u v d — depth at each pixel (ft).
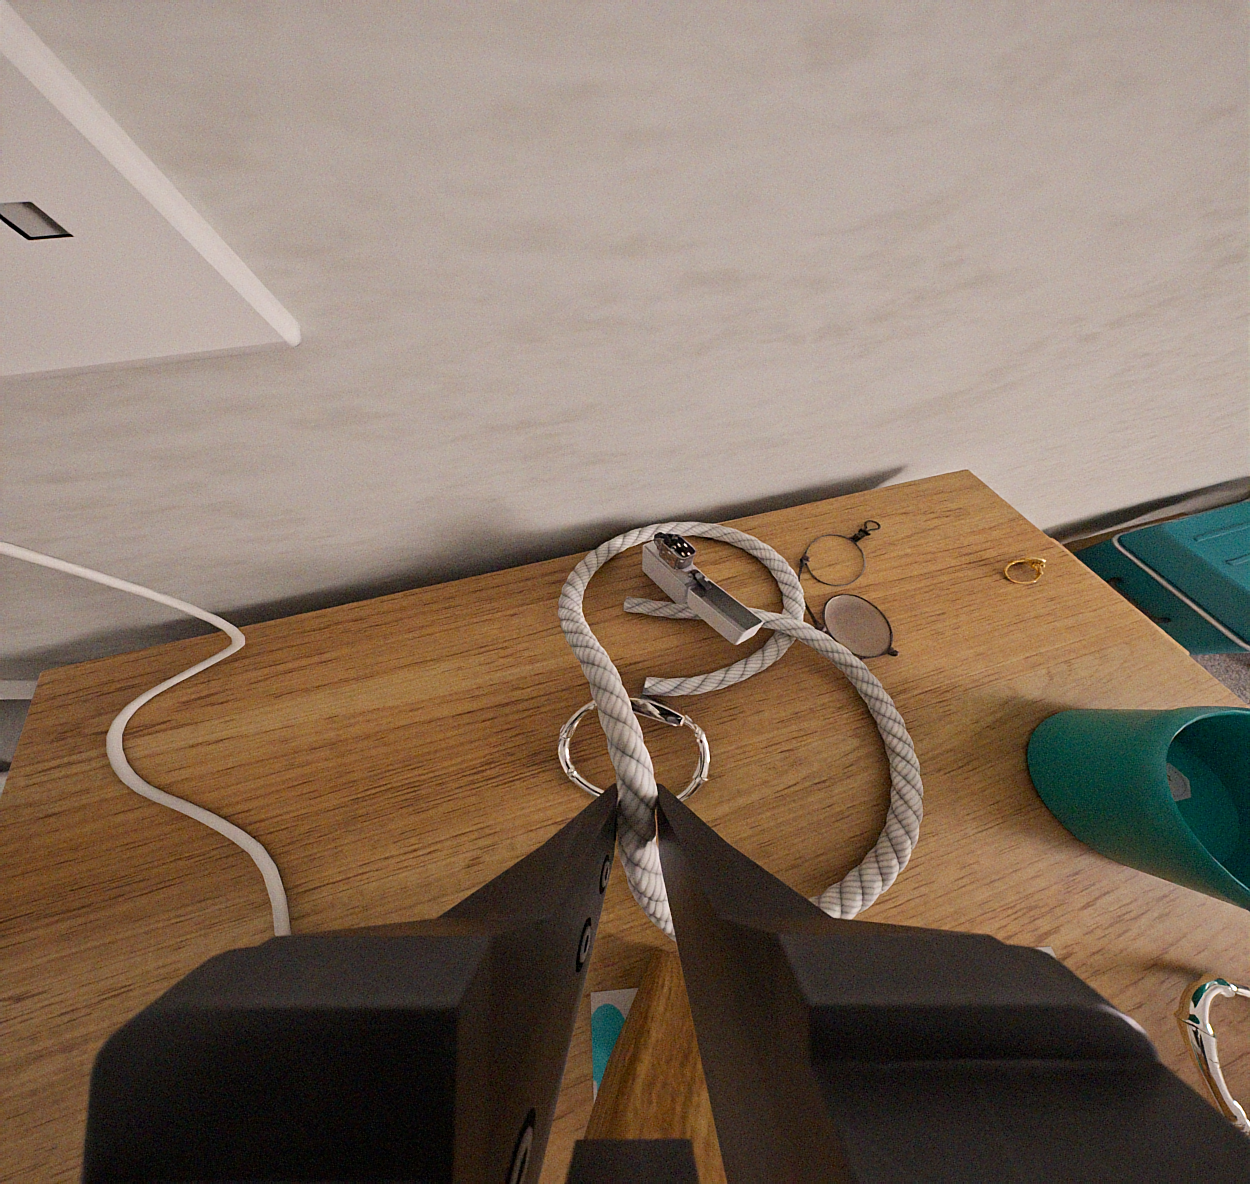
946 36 0.225
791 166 0.265
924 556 0.679
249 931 0.421
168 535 0.442
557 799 0.487
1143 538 2.190
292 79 0.181
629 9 0.187
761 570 0.660
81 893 0.435
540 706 0.543
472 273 0.275
